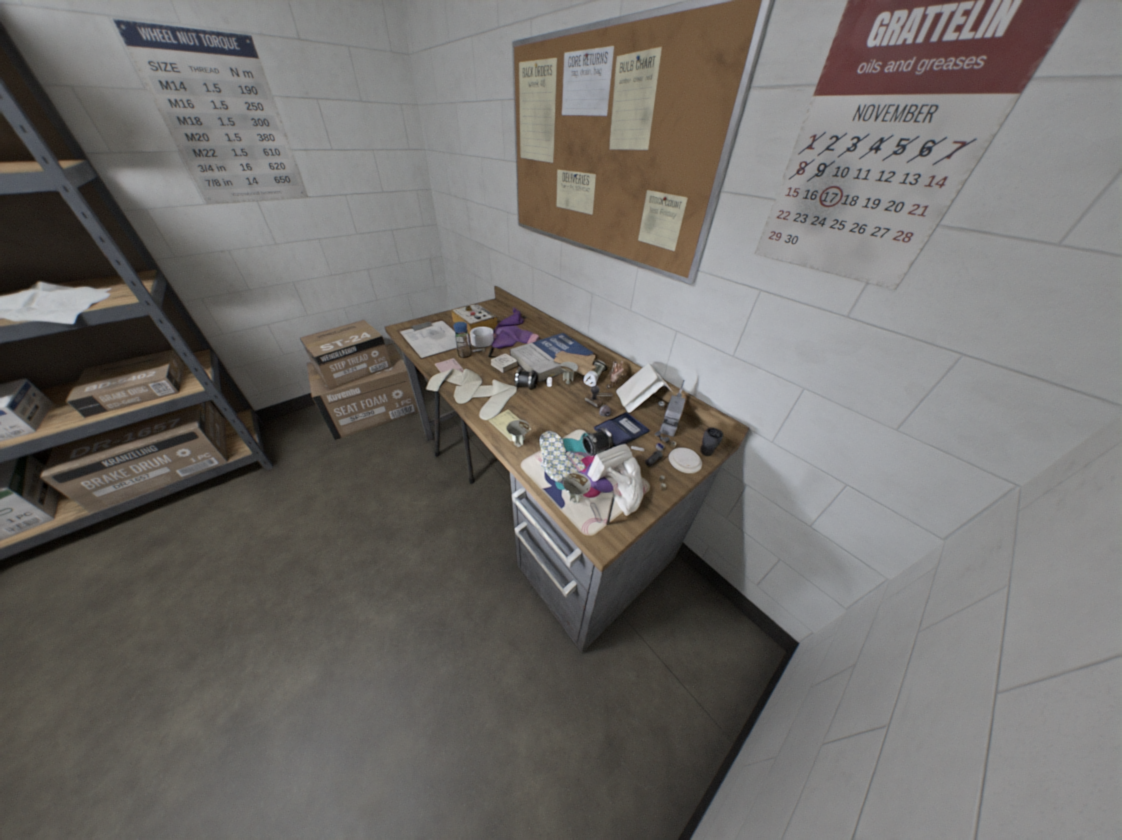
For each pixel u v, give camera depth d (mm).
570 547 953
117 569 1439
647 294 1177
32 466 1489
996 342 617
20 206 1250
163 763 1005
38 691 1117
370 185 1925
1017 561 527
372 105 1760
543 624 1342
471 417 1150
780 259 832
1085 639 353
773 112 739
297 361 2134
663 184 969
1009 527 604
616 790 1002
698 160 875
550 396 1255
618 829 944
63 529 1447
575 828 943
